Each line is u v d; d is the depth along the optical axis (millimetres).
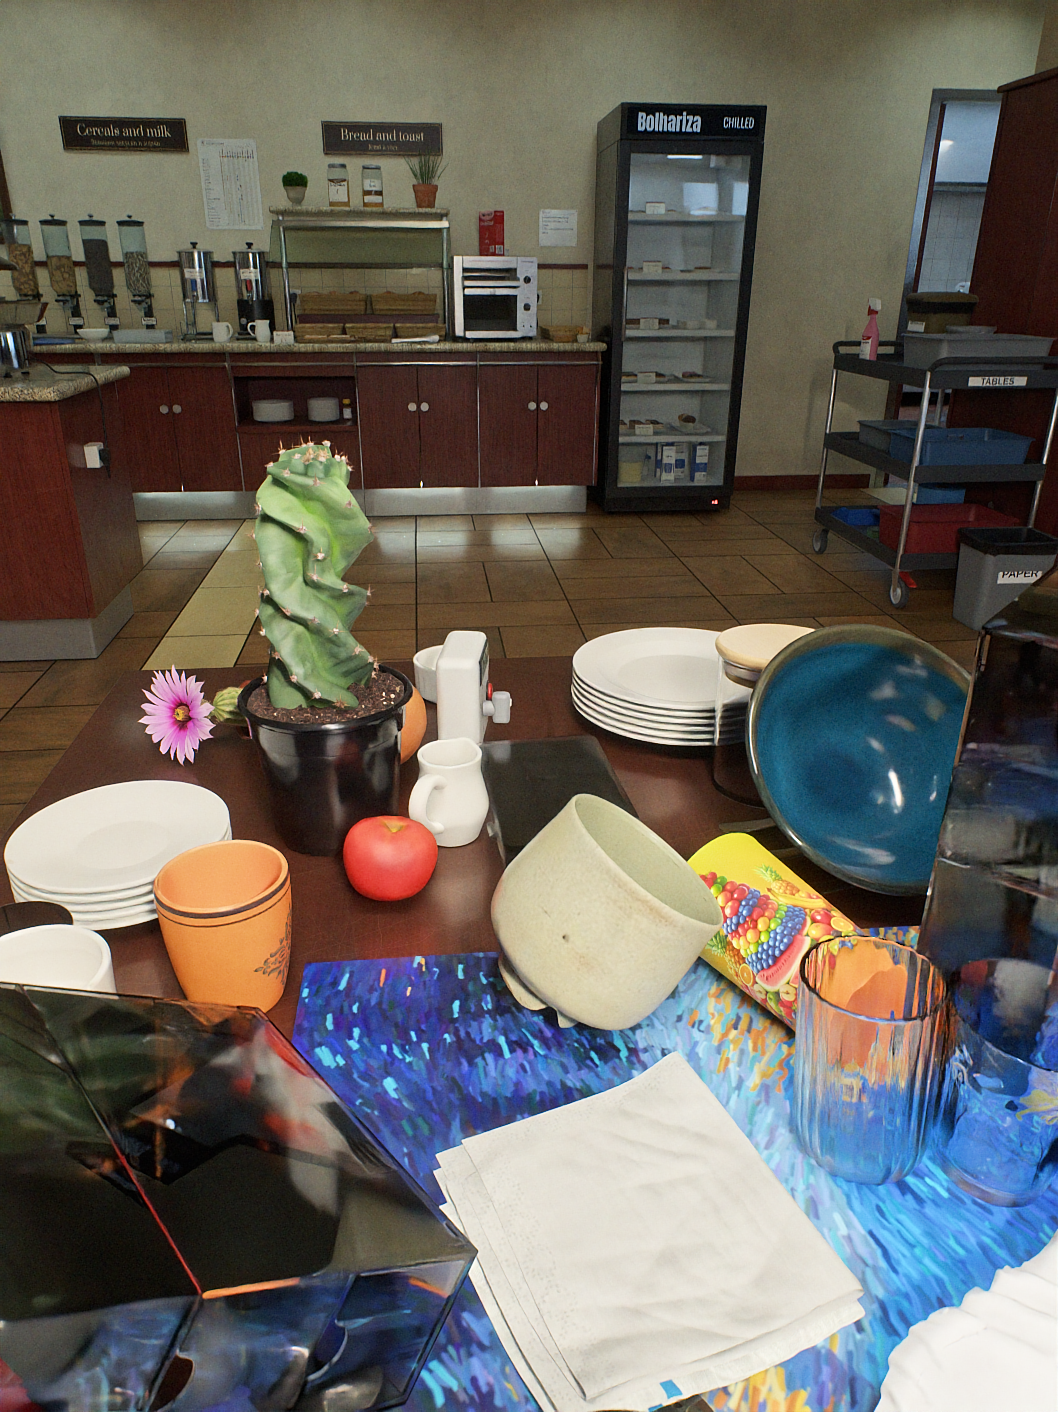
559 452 5186
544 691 1019
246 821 773
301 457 647
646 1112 492
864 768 746
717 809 794
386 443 5075
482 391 5020
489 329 5122
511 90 5033
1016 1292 381
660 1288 406
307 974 602
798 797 725
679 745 902
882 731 749
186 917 521
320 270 5271
